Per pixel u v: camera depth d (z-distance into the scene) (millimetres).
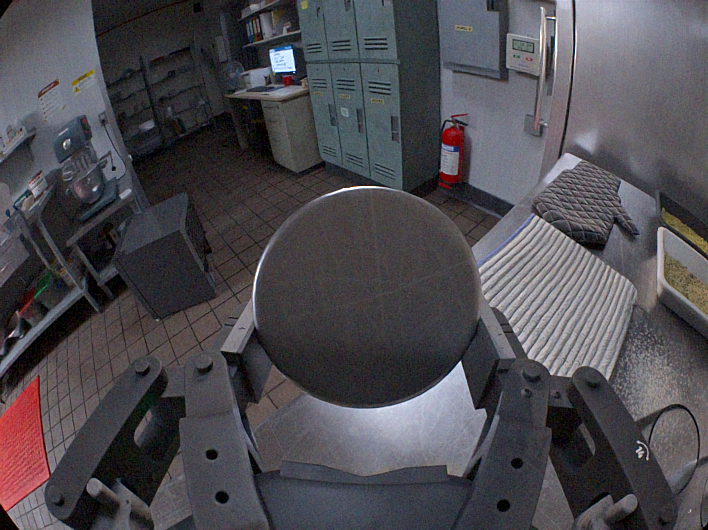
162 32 3070
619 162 525
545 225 359
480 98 1506
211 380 62
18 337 1039
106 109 1446
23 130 805
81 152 1126
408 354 87
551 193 440
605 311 251
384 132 1740
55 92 997
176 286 1409
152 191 2887
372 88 1592
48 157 1206
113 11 1824
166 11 2853
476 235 1765
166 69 3554
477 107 1560
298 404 247
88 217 1311
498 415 51
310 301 83
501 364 71
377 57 1417
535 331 252
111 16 1947
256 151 3180
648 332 234
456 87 1580
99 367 1215
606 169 568
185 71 3804
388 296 84
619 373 213
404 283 84
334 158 2299
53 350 1272
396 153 1768
